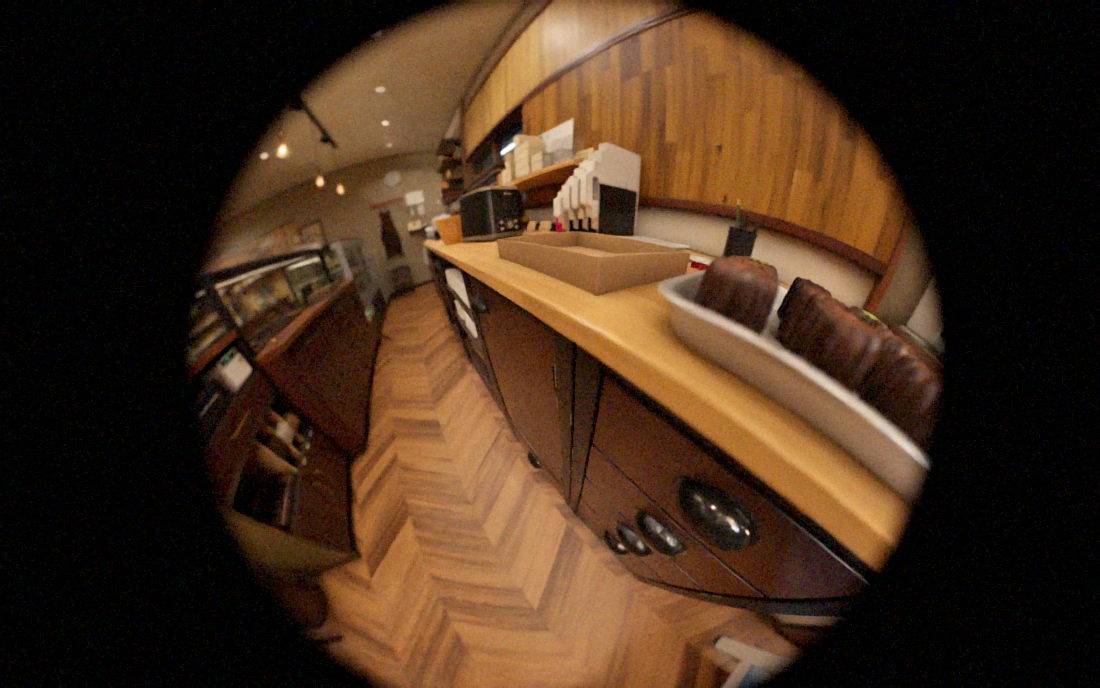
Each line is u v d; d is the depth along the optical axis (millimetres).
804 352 66
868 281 163
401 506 634
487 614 368
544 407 376
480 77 707
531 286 196
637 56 221
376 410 1046
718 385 87
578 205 498
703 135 299
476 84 783
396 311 2381
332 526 374
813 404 55
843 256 192
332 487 495
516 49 399
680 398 94
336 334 845
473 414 1079
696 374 94
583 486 407
